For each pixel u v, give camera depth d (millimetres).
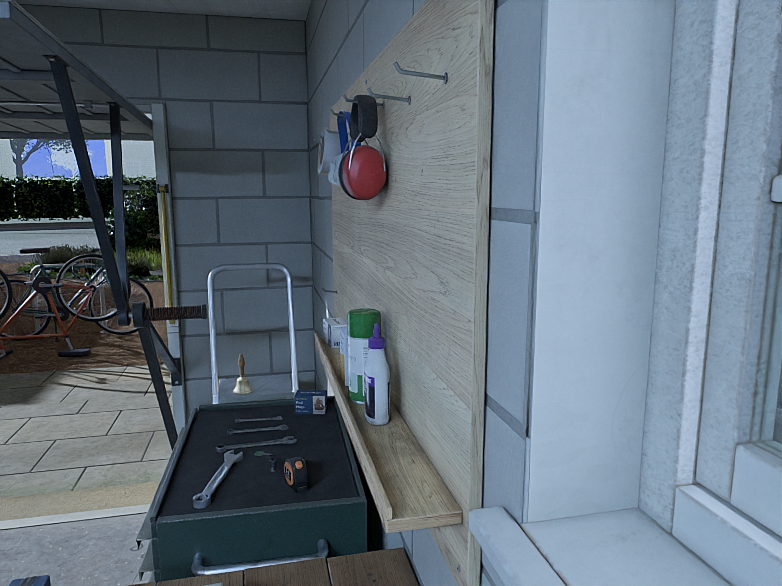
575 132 553
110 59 2574
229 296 2861
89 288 5629
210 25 2639
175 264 2758
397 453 895
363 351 1087
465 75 659
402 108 945
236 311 2880
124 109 2117
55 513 2918
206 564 1220
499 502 670
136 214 13691
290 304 2466
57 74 1452
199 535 1207
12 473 3342
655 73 561
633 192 577
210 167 2740
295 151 2815
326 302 2379
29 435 3863
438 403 817
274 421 1735
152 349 2161
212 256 2810
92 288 5636
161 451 3612
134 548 2627
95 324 7129
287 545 1247
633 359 610
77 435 3861
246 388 2379
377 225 1184
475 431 695
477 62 623
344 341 1191
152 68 2617
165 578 1209
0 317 5533
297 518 1241
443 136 745
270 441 1579
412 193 906
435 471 837
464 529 730
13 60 1554
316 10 2282
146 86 2623
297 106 2782
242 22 2666
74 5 2488
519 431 611
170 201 2687
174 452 1632
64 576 2438
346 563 1099
